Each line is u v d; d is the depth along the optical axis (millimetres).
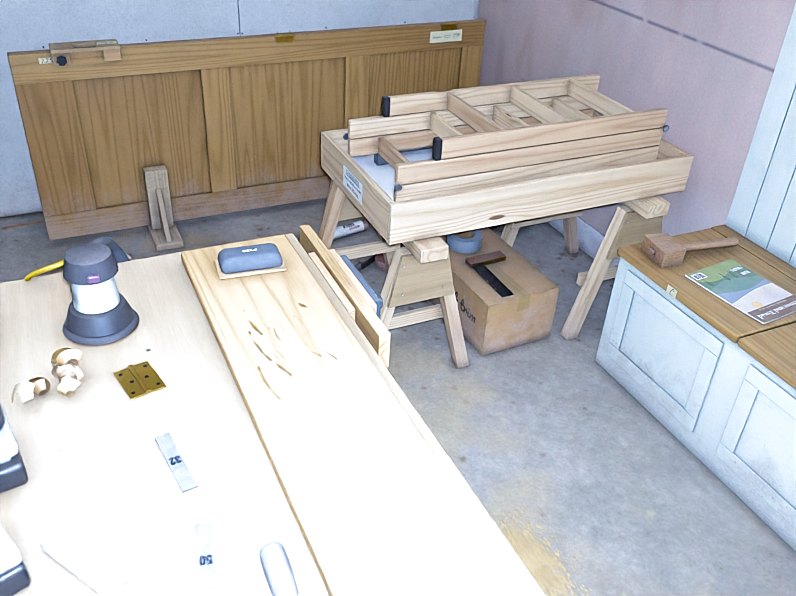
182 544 973
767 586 2019
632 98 2992
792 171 2399
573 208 2521
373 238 3434
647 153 2665
